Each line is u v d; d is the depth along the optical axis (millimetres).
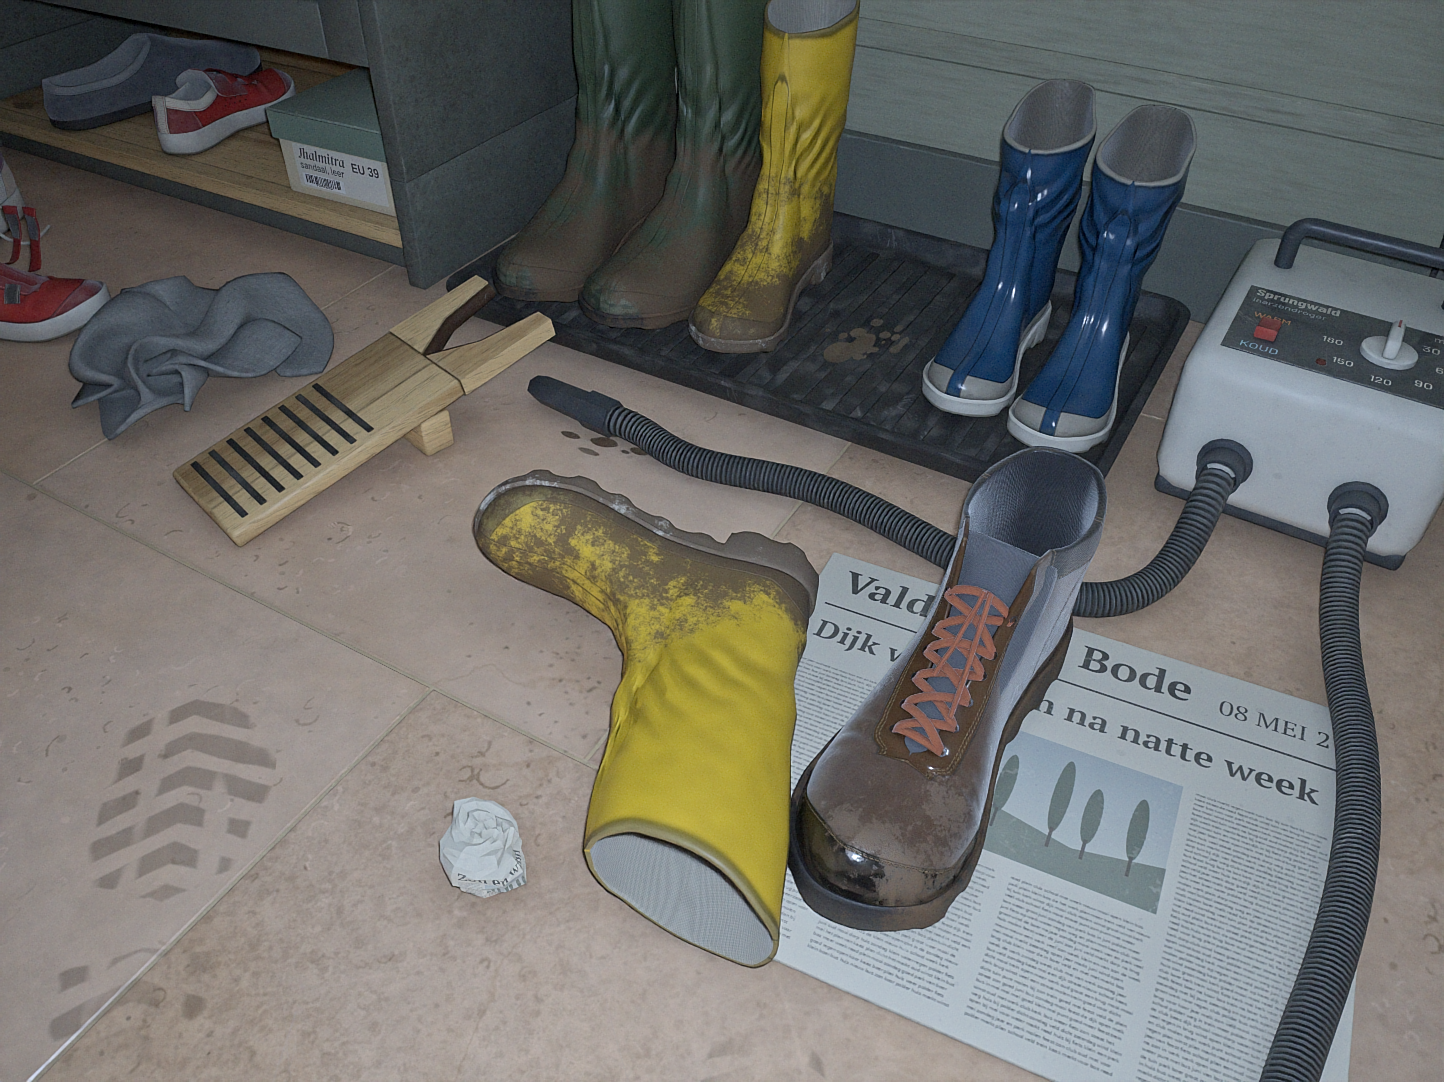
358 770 746
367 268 1284
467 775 744
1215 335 894
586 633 844
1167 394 1094
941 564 888
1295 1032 581
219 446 977
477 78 1201
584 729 774
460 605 866
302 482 930
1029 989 627
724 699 691
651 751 652
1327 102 1031
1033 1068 593
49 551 911
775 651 747
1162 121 986
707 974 638
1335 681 775
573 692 799
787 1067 598
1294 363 856
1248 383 863
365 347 1045
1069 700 790
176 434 1036
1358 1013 618
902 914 623
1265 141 1079
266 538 924
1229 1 1025
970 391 1016
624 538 803
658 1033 612
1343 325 901
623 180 1247
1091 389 1001
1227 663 823
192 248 1325
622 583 782
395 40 1083
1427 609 866
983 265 1261
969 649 676
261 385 1099
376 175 1224
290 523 939
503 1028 613
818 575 836
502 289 1182
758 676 722
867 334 1154
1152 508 960
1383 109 1011
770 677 726
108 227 1370
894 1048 606
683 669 709
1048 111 1046
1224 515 953
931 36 1179
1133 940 650
